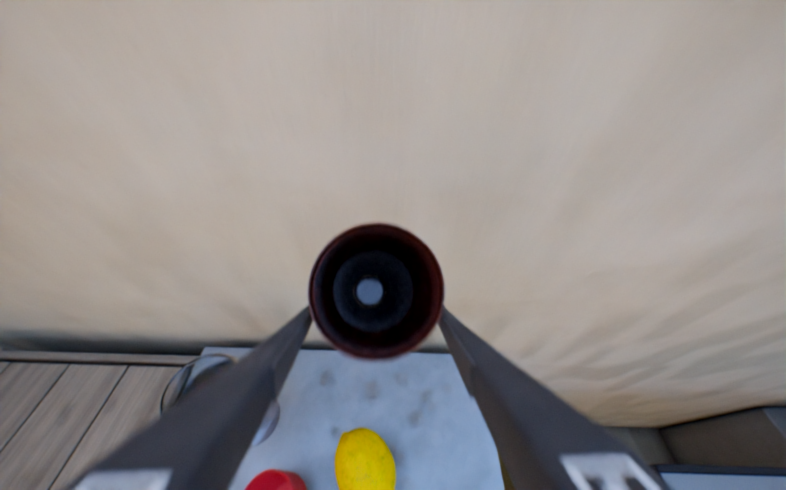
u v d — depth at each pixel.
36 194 0.265
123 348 0.571
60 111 0.204
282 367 0.096
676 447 1.026
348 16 0.159
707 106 0.192
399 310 0.177
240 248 0.319
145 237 0.308
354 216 0.277
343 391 0.454
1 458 0.377
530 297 0.385
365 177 0.242
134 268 0.354
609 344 0.500
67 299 0.419
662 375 0.623
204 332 0.501
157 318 0.462
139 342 0.544
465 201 0.260
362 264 0.193
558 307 0.404
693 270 0.331
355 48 0.171
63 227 0.299
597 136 0.209
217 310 0.435
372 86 0.187
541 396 0.074
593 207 0.262
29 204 0.275
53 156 0.233
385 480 0.332
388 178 0.242
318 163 0.232
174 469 0.052
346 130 0.210
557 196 0.253
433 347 0.530
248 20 0.162
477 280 0.357
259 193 0.258
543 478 0.054
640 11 0.155
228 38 0.168
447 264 0.333
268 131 0.212
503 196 0.254
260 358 0.092
